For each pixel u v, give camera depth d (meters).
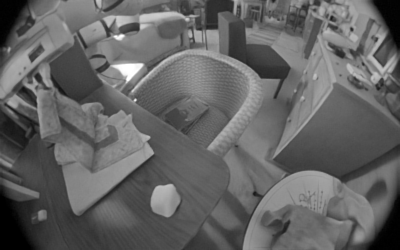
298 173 0.449
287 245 0.279
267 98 1.379
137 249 0.147
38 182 0.199
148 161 0.245
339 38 0.557
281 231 0.319
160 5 2.612
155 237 0.161
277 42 2.448
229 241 0.650
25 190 0.143
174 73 0.740
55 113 0.168
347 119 0.393
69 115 0.196
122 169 0.224
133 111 0.330
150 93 0.694
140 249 0.147
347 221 0.233
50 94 0.152
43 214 0.146
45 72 0.141
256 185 0.862
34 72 0.136
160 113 0.796
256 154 1.008
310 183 0.415
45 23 0.107
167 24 1.626
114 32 0.518
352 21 0.812
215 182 0.215
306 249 0.255
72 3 0.968
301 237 0.294
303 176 0.438
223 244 0.642
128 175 0.227
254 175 0.908
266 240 0.322
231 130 0.424
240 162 0.981
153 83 0.684
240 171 0.938
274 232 0.334
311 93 0.643
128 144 0.255
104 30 0.484
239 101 0.620
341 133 0.449
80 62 0.322
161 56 1.961
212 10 1.545
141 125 0.300
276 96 1.338
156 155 0.252
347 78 0.351
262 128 1.151
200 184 0.215
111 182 0.207
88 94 0.403
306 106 0.625
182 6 3.134
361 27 0.633
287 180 0.440
